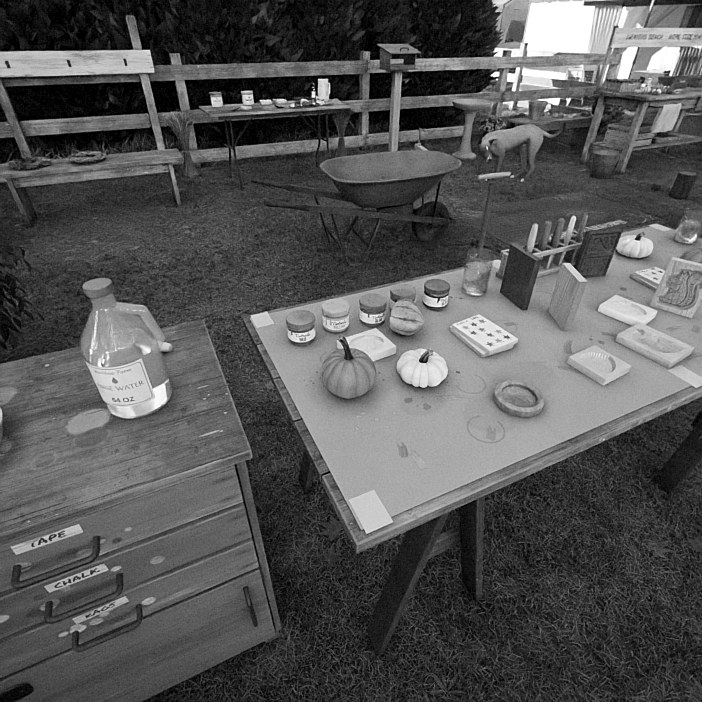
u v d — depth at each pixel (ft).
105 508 2.253
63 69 14.059
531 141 15.450
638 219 13.098
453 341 3.774
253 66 16.601
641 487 5.429
